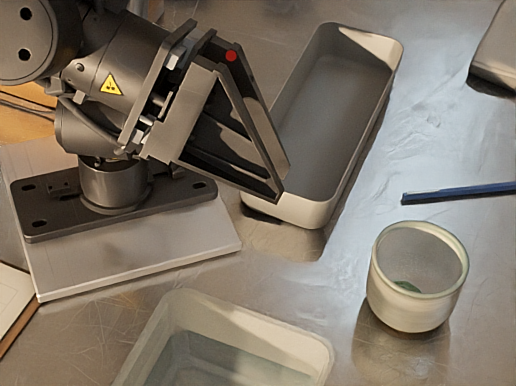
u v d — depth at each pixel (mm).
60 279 897
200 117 634
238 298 912
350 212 988
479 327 906
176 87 625
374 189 1010
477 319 912
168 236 936
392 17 1193
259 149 627
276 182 639
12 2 552
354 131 1060
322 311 908
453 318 911
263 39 1154
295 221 963
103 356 864
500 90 1119
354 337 891
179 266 932
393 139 1058
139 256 919
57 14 558
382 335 894
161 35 639
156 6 1146
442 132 1069
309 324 898
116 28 629
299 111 1076
